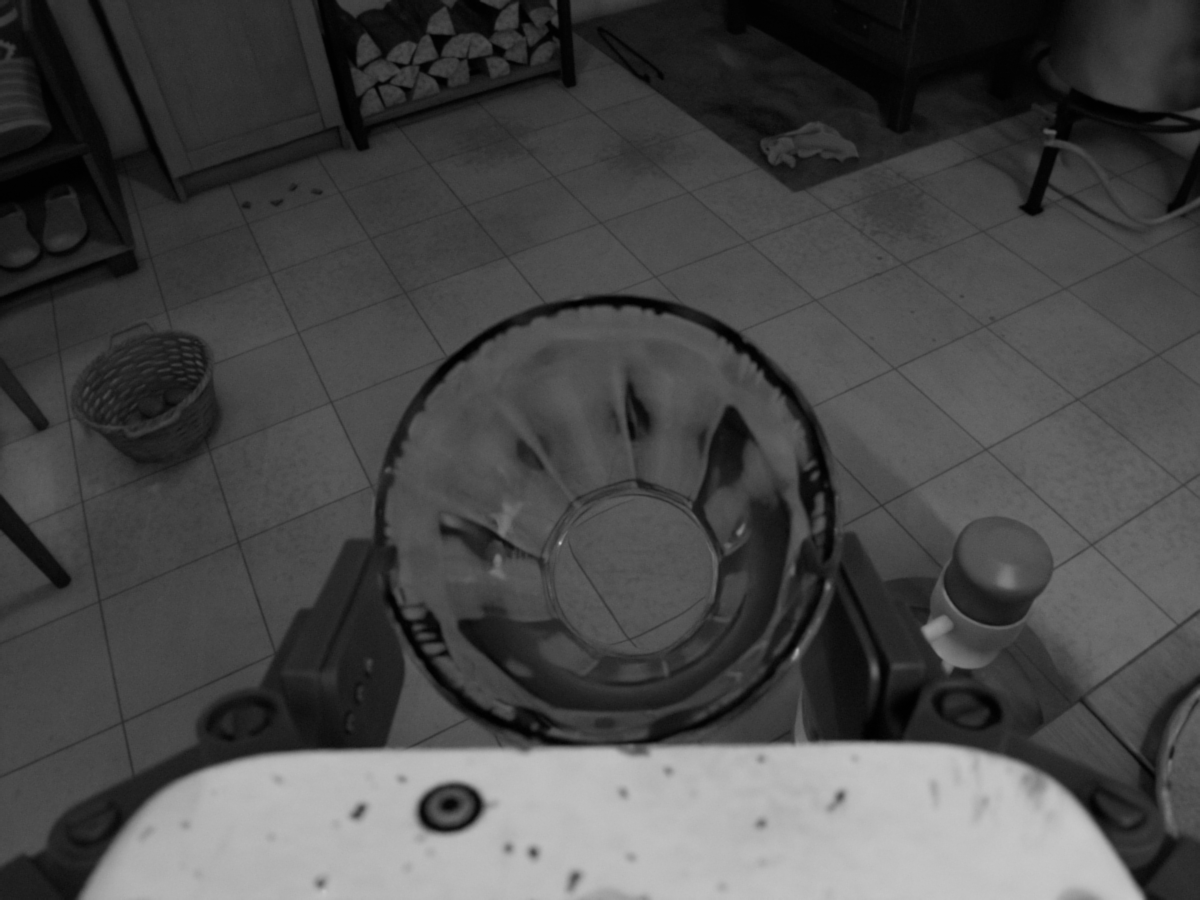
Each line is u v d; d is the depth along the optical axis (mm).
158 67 2036
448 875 76
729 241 2037
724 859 76
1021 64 2561
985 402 1655
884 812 81
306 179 2333
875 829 79
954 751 88
